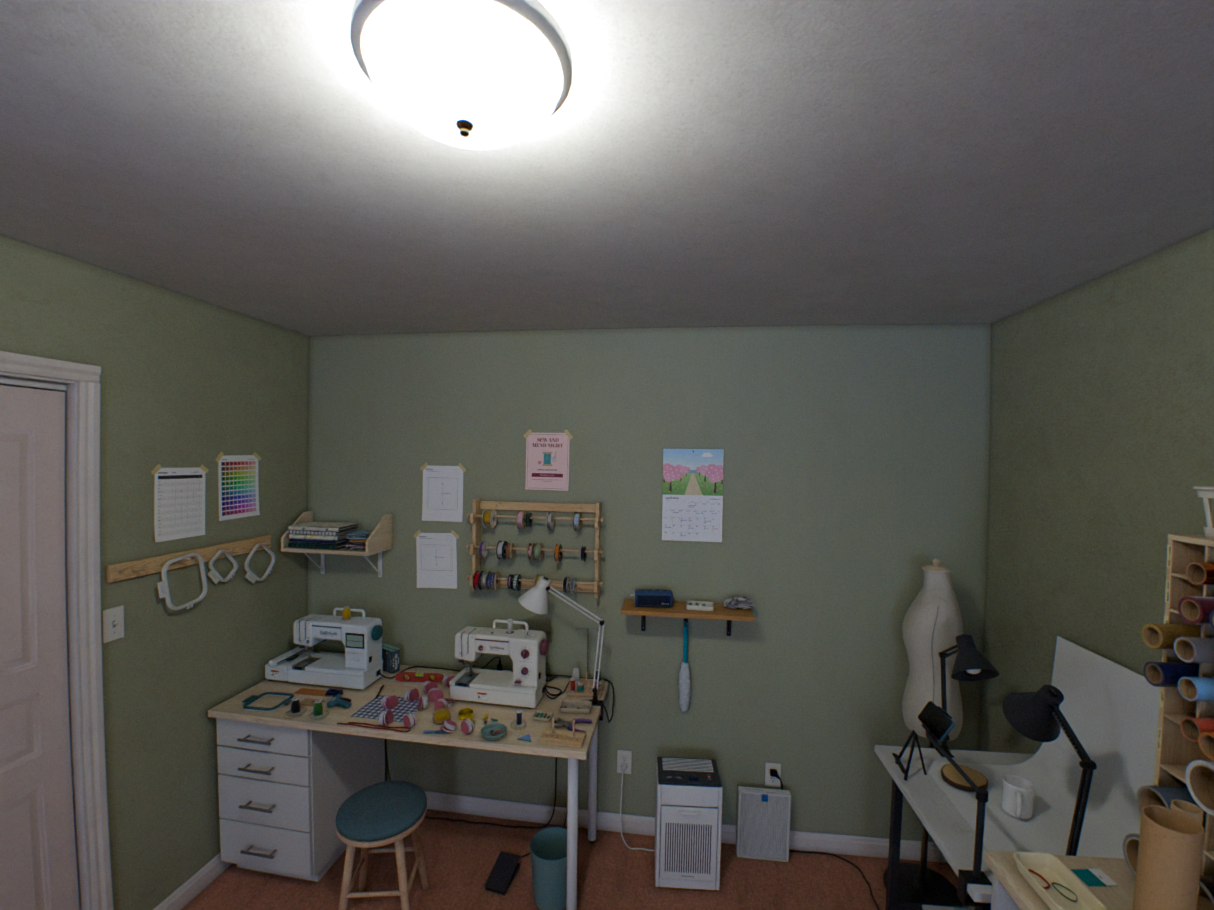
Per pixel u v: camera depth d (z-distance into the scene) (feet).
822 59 2.512
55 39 2.349
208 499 6.896
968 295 6.075
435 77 2.290
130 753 5.834
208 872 6.784
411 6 2.100
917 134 3.079
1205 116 2.754
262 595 7.849
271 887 6.798
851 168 3.479
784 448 7.735
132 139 3.179
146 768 6.020
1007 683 6.769
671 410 7.963
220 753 6.885
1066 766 5.379
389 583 8.637
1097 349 5.360
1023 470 6.568
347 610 7.857
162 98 2.805
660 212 4.193
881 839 7.562
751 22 2.304
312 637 7.768
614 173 3.617
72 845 5.270
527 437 8.280
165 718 6.276
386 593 8.646
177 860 6.385
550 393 8.224
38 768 4.988
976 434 7.358
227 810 6.882
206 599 6.874
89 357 5.388
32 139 3.137
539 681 7.271
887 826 7.568
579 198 3.983
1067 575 5.749
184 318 6.487
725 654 7.881
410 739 6.397
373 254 5.141
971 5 2.157
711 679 7.914
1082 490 5.554
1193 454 4.276
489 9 2.134
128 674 5.830
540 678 7.317
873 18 2.254
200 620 6.782
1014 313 6.745
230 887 6.757
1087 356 5.500
